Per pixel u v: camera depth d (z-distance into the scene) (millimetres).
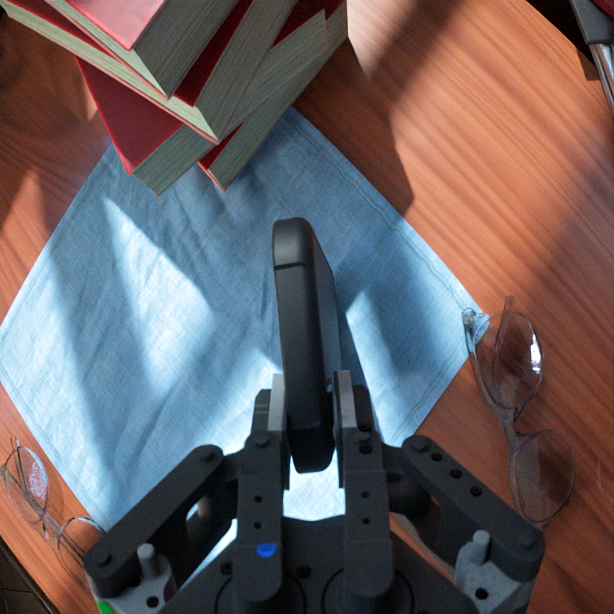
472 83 340
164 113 264
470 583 123
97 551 124
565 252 327
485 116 338
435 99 342
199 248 354
